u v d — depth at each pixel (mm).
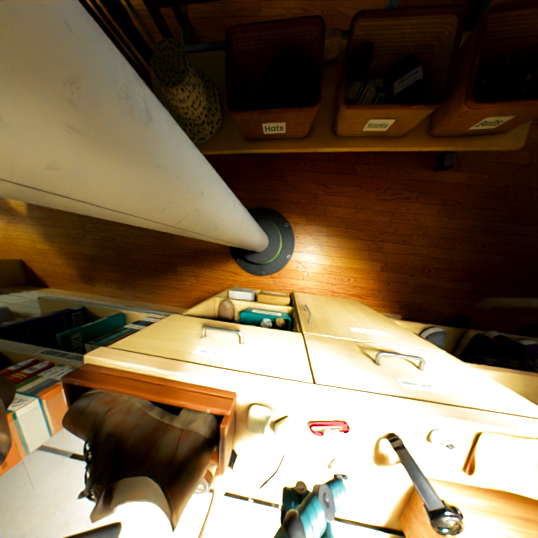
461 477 219
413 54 405
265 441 242
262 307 682
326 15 709
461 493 210
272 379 241
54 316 543
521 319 898
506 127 448
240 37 411
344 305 737
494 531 180
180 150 125
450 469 218
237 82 476
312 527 93
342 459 232
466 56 381
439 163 784
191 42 768
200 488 242
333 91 501
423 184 810
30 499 246
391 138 512
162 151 108
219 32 763
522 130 471
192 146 149
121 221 133
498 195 785
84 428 190
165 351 281
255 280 1017
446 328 653
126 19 459
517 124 436
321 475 246
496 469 193
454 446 192
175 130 122
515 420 209
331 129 524
